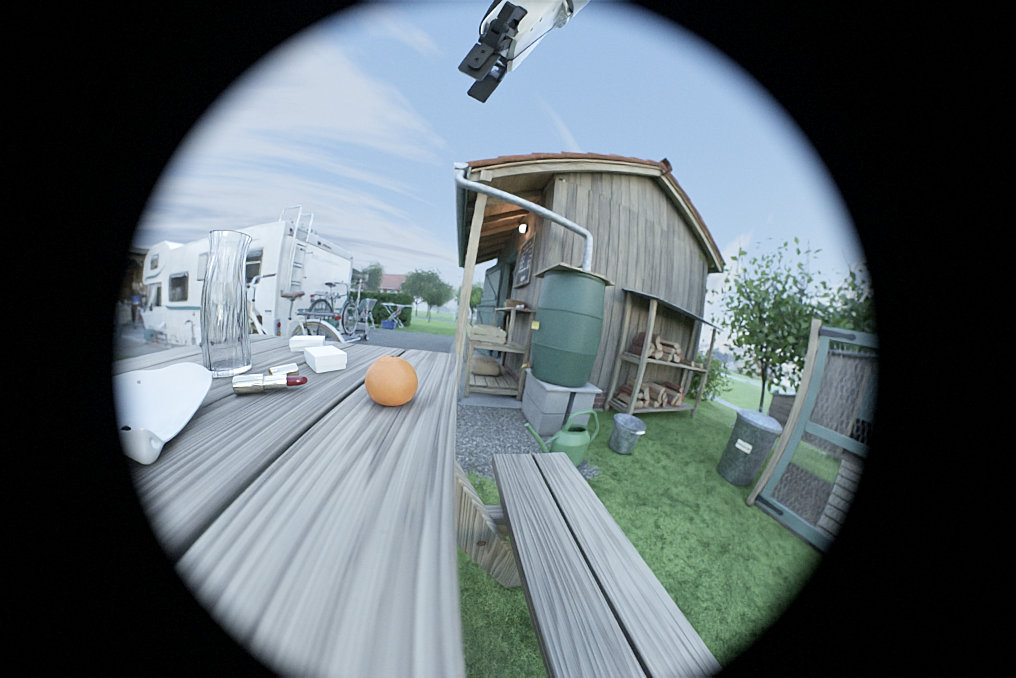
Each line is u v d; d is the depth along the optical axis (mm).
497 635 303
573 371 1523
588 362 1532
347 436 141
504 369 3072
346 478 101
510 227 3189
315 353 260
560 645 125
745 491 739
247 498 53
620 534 327
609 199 1807
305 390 194
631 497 931
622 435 1379
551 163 1494
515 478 522
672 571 434
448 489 116
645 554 554
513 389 2311
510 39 70
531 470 562
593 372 2221
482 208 1693
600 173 1715
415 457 140
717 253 1989
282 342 378
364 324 4482
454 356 508
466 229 2839
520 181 1786
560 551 300
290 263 1892
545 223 1981
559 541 325
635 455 1373
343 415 169
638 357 1925
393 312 8202
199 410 82
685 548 521
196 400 76
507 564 422
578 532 346
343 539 63
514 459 609
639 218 1904
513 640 288
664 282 2140
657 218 1933
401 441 155
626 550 283
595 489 1022
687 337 2403
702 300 2313
